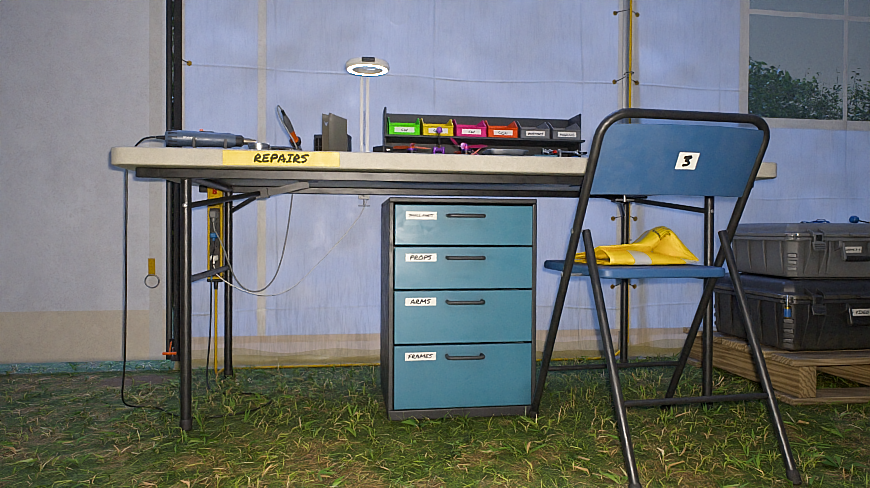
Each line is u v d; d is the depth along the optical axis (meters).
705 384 1.743
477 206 1.638
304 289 2.276
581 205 1.345
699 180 1.338
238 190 2.101
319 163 1.474
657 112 1.265
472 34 2.353
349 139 2.038
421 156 1.511
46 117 2.138
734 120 1.305
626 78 2.445
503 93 2.377
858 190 2.619
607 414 1.691
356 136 2.296
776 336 1.906
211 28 2.214
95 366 2.236
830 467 1.321
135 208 2.184
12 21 2.118
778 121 2.556
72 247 2.156
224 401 1.796
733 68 2.523
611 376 1.250
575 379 2.085
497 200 1.654
